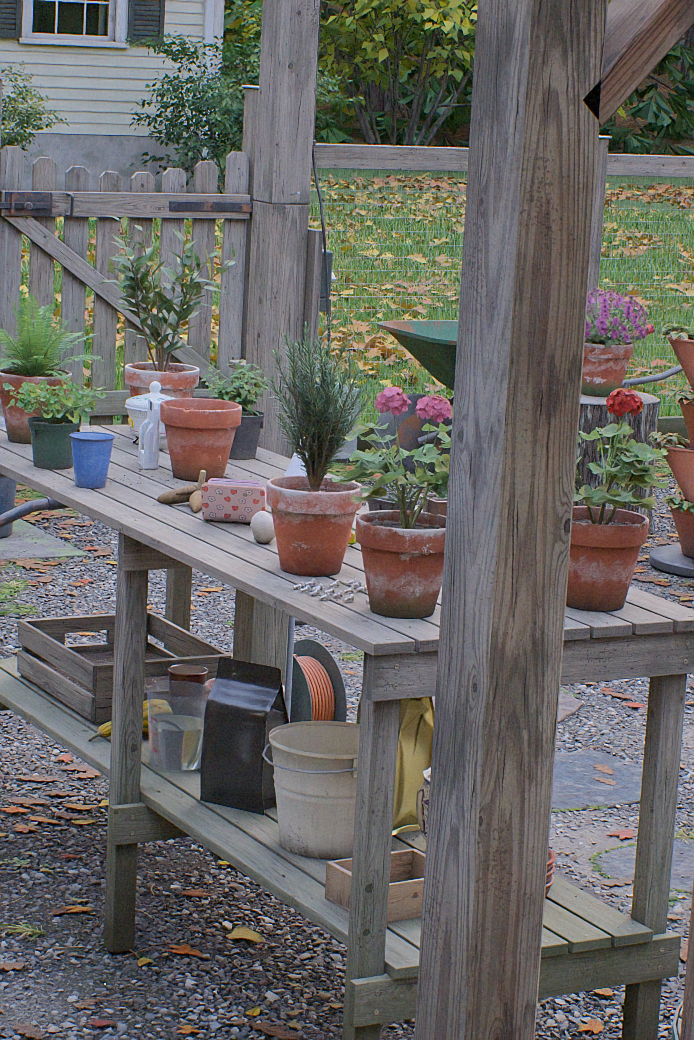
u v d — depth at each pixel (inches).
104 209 364.60
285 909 194.37
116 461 199.26
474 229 92.73
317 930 189.99
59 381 203.87
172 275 211.10
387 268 697.29
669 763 158.14
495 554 92.76
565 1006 177.50
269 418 210.30
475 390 93.15
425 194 1004.03
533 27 89.31
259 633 213.70
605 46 92.31
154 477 193.27
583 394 348.51
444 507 175.78
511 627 93.68
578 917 160.84
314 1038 169.74
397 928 156.58
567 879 204.22
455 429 94.51
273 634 214.35
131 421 205.04
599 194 403.76
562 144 90.78
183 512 180.98
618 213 952.30
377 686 146.02
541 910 96.80
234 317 378.65
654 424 347.61
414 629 148.97
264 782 177.98
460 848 95.49
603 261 754.78
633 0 93.45
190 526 175.47
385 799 148.67
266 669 177.54
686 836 216.26
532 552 93.49
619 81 91.42
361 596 156.82
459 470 94.38
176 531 173.51
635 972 159.04
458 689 95.12
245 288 378.84
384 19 1188.65
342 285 645.64
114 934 182.49
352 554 169.10
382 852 149.27
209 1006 174.12
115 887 181.81
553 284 91.72
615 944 157.38
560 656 94.97
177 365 214.94
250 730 176.81
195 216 371.55
